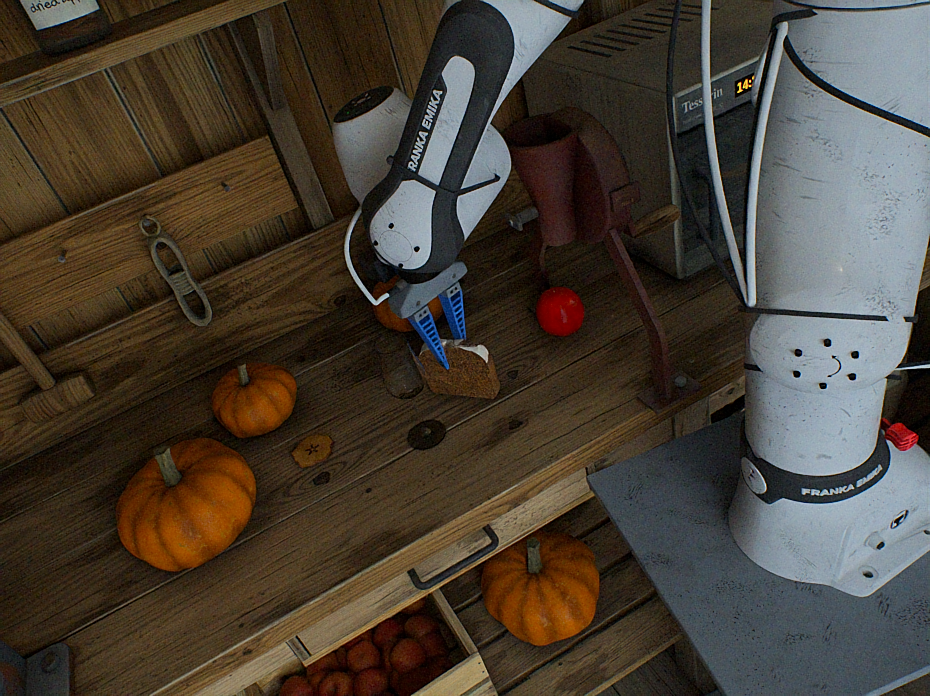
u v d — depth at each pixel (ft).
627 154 3.274
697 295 3.338
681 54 3.186
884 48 1.288
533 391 3.101
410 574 2.861
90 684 2.501
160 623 2.632
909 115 1.356
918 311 5.604
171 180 3.334
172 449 2.892
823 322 1.450
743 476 2.280
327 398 3.439
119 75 3.258
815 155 1.445
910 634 2.070
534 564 4.345
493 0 1.630
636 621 4.417
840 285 1.437
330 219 3.820
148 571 2.849
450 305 2.899
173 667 2.468
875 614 2.138
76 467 3.517
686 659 4.617
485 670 4.011
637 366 3.057
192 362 3.818
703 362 2.973
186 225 3.462
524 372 3.214
